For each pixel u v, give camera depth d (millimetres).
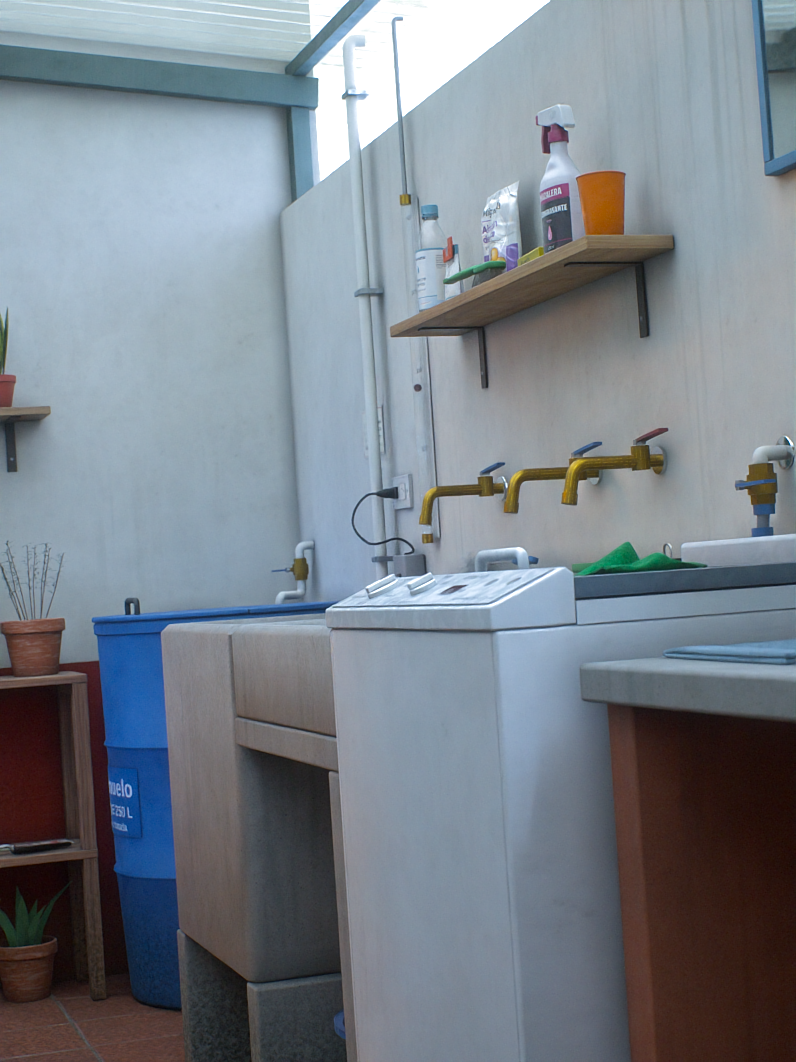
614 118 3043
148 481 4834
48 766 4716
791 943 1954
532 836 1957
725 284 2727
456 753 2083
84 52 4831
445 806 2126
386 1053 2387
